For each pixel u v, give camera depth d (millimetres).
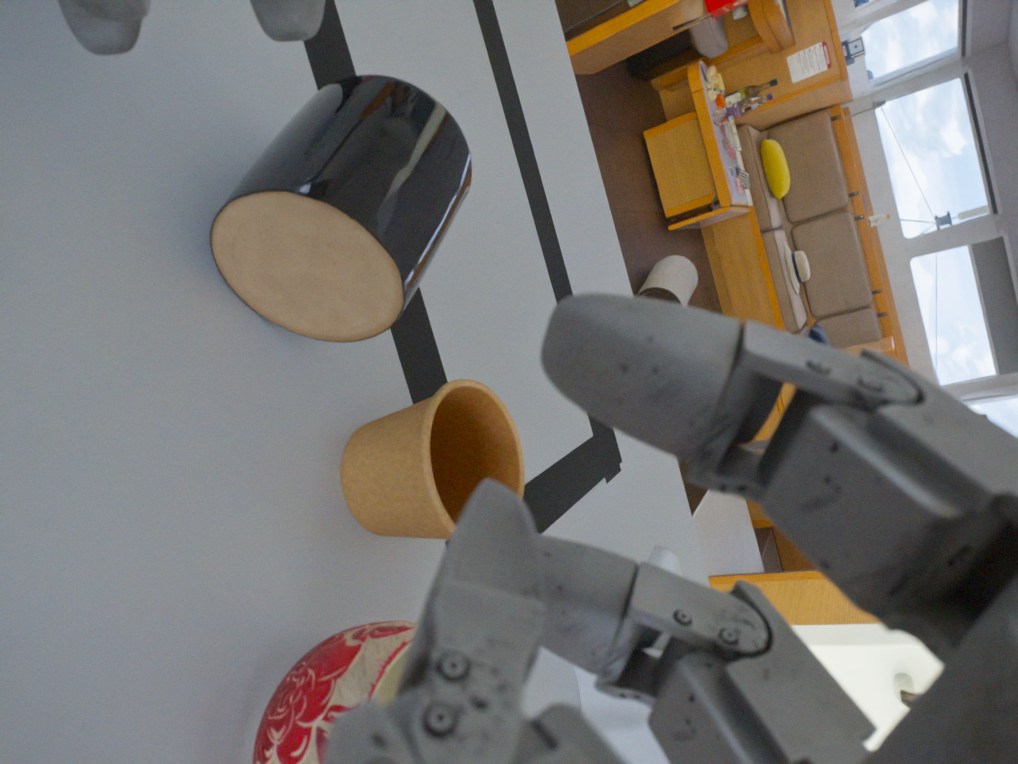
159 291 241
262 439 266
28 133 214
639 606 129
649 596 132
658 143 3567
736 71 3919
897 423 91
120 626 208
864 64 4124
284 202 223
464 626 80
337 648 228
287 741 208
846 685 736
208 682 228
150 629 215
